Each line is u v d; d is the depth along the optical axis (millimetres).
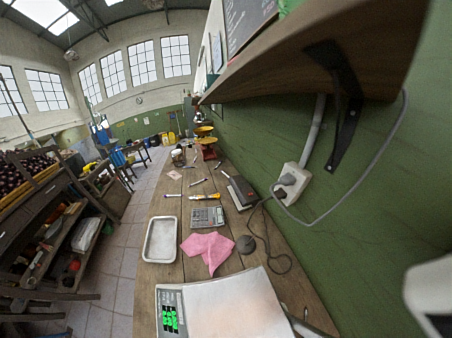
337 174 113
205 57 772
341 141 94
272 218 362
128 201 1452
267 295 93
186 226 372
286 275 165
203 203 477
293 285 130
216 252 269
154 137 3971
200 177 660
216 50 445
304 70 55
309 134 153
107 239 788
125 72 2202
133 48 1704
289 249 236
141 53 1987
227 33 253
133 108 3279
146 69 2524
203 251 275
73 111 1694
